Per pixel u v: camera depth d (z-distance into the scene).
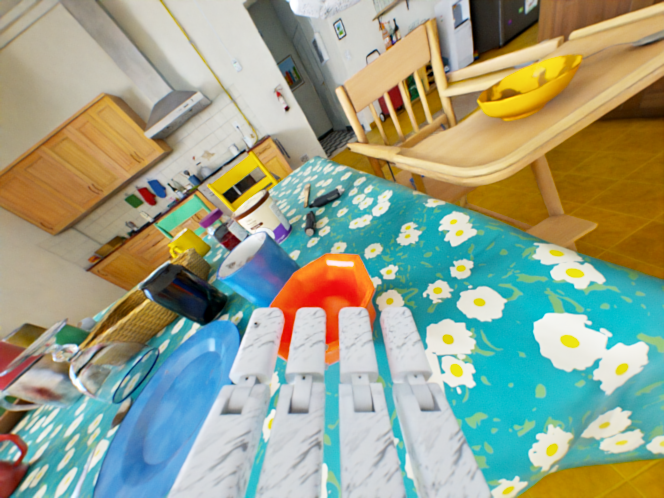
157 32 2.506
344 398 0.064
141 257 3.128
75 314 2.587
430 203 0.273
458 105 2.463
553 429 0.110
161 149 2.795
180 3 2.453
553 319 0.132
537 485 0.515
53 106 2.538
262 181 1.486
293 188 0.714
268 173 1.478
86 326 0.794
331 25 2.957
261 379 0.074
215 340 0.295
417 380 0.071
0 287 2.195
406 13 3.152
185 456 0.186
